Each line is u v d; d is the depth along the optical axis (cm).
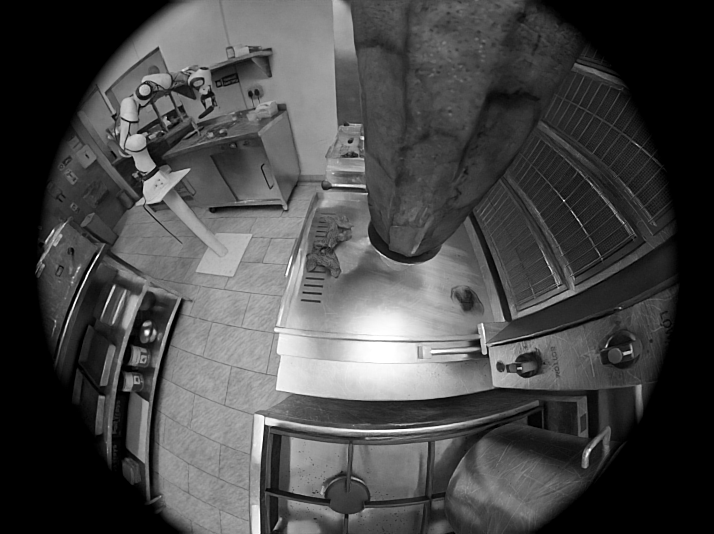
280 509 17.4
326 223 52.5
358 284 42.2
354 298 40.3
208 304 124.0
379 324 37.3
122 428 42.2
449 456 25.1
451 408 37.2
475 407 34.7
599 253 14.0
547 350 16.6
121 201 180.3
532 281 27.7
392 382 39.0
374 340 32.4
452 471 23.0
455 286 42.5
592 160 13.1
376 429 27.5
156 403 74.3
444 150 13.4
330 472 23.9
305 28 73.5
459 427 26.6
